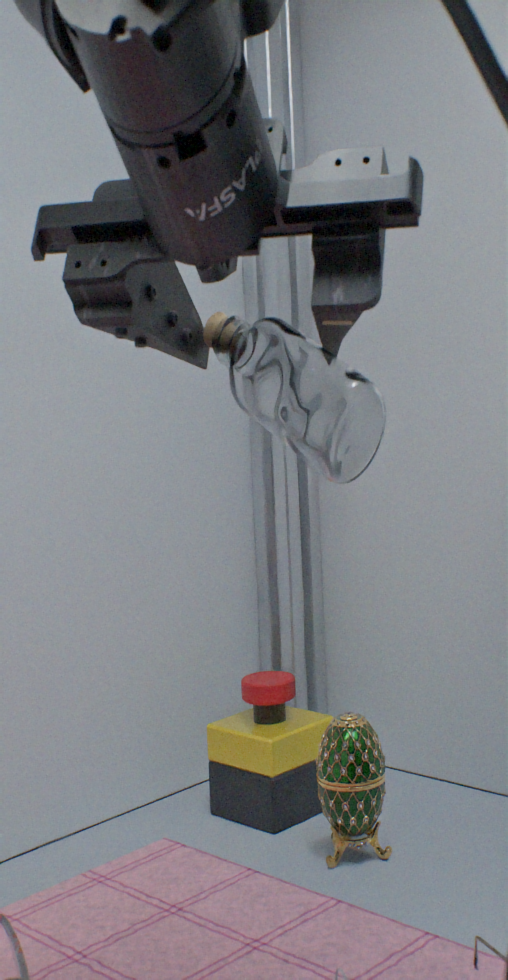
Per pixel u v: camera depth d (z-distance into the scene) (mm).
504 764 867
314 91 951
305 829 832
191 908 710
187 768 932
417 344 896
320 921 682
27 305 822
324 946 650
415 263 892
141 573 897
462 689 889
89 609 863
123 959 653
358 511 950
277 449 954
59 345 842
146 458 899
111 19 398
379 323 921
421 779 914
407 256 896
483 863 755
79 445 855
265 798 828
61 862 804
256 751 831
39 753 833
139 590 896
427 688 913
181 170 443
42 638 834
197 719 939
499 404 847
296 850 796
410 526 913
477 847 780
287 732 835
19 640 820
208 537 945
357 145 923
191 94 420
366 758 755
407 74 884
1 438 809
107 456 873
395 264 905
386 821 836
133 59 404
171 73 411
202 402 939
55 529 841
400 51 887
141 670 898
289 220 496
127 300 517
